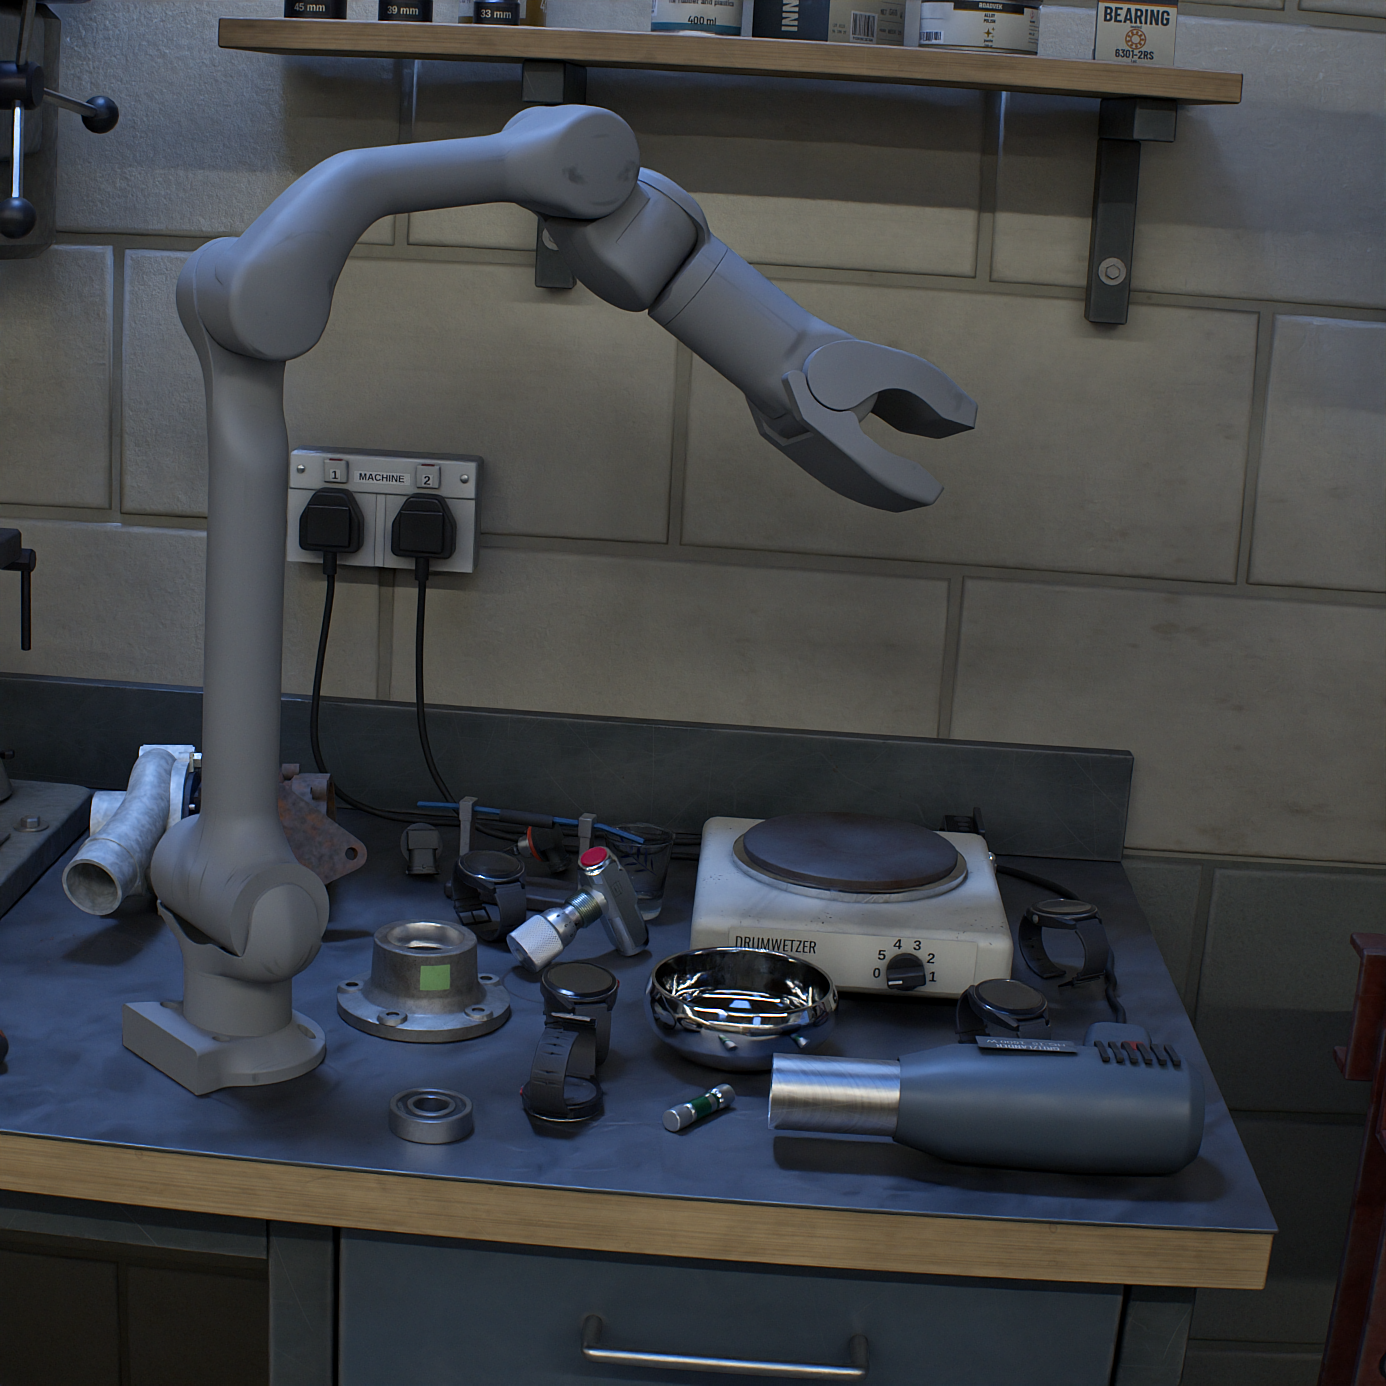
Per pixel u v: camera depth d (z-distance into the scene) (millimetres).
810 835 1597
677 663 1813
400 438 1793
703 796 1812
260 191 1761
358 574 1819
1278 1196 1868
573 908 1516
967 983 1459
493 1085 1332
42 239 1677
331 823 1551
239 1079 1308
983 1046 1240
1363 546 1746
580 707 1827
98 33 1745
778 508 1780
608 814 1822
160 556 1829
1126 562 1766
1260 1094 1849
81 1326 1989
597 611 1810
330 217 1248
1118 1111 1214
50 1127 1239
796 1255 1209
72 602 1844
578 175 1334
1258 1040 1839
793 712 1814
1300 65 1674
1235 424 1736
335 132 1747
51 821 1679
